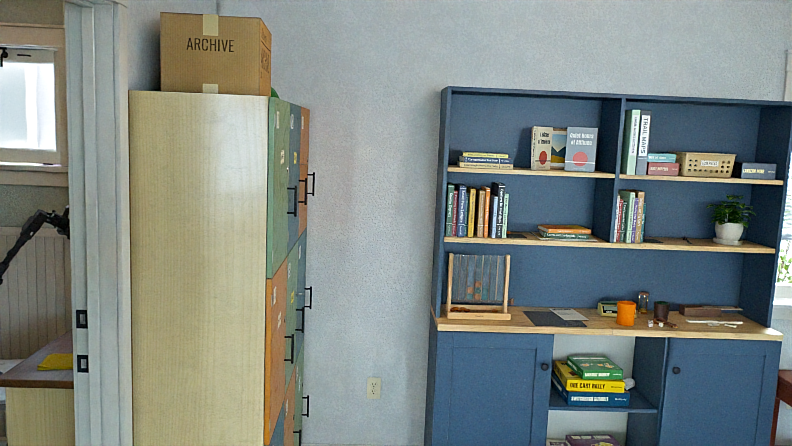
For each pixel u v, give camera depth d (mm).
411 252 3400
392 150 3324
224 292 2154
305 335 3439
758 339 3123
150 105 2064
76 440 2108
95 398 2073
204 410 2206
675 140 3348
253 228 2129
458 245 3380
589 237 3242
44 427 2328
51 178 3266
